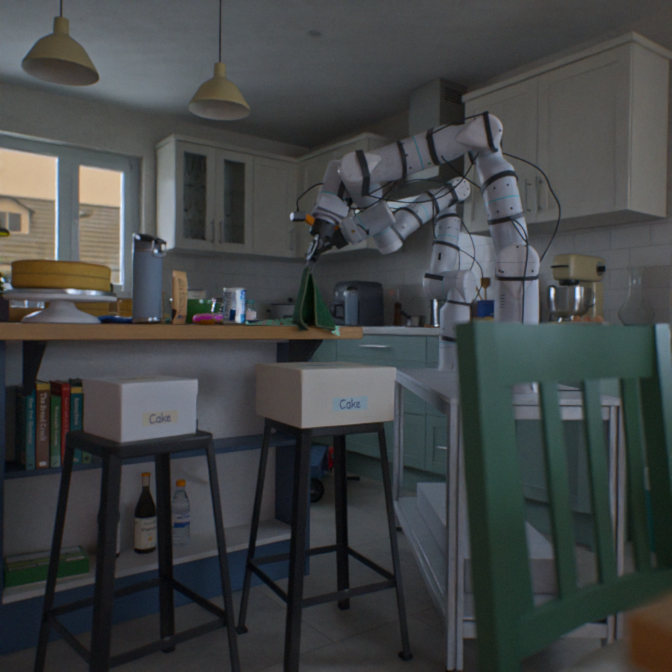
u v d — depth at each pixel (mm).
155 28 3216
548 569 1834
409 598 2143
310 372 1629
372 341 3732
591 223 3126
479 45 3364
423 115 3899
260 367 1833
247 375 2380
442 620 1735
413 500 2798
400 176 1910
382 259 4568
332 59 3558
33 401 1789
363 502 3304
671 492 910
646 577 874
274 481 2457
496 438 725
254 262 5035
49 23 3182
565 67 3002
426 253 4212
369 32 3229
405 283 4374
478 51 3437
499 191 1873
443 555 2128
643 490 915
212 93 2296
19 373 1917
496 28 3173
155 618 1979
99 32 3270
